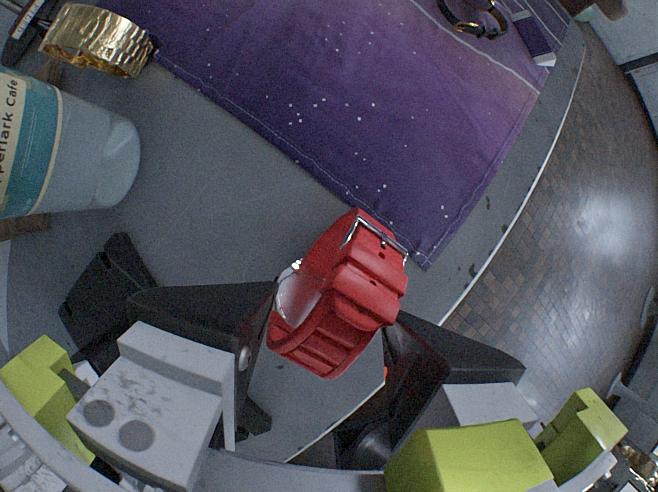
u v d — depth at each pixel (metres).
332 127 0.143
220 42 0.129
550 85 0.143
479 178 0.151
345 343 0.078
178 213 0.145
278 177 0.146
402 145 0.146
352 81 0.139
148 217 0.144
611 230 0.985
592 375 1.174
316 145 0.144
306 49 0.134
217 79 0.134
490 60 0.139
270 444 0.174
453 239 0.157
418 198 0.151
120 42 0.087
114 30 0.077
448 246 0.157
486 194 0.154
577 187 0.927
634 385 1.126
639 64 0.586
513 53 0.137
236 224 0.149
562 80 0.142
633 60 0.654
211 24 0.126
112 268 0.138
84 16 0.056
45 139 0.055
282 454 0.177
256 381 0.164
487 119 0.146
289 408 0.169
